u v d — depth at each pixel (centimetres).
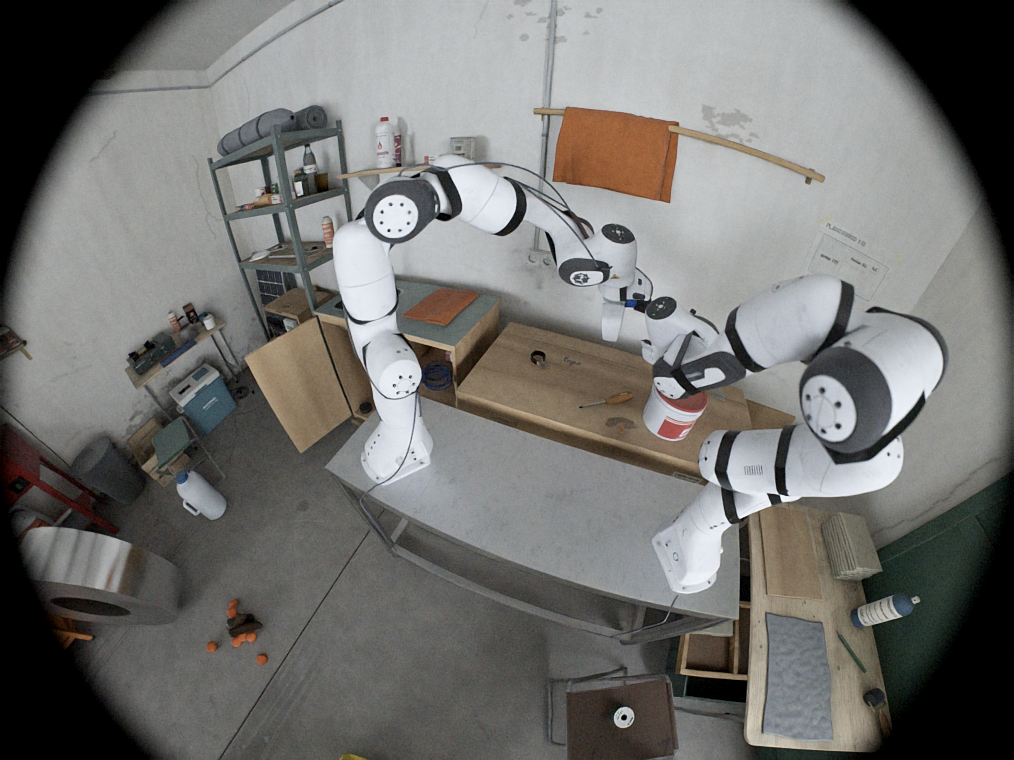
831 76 41.4
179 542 112.5
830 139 53.1
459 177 43.0
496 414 105.7
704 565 56.3
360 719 75.4
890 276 65.1
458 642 106.8
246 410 197.0
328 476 164.7
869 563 52.0
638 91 72.6
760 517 80.5
